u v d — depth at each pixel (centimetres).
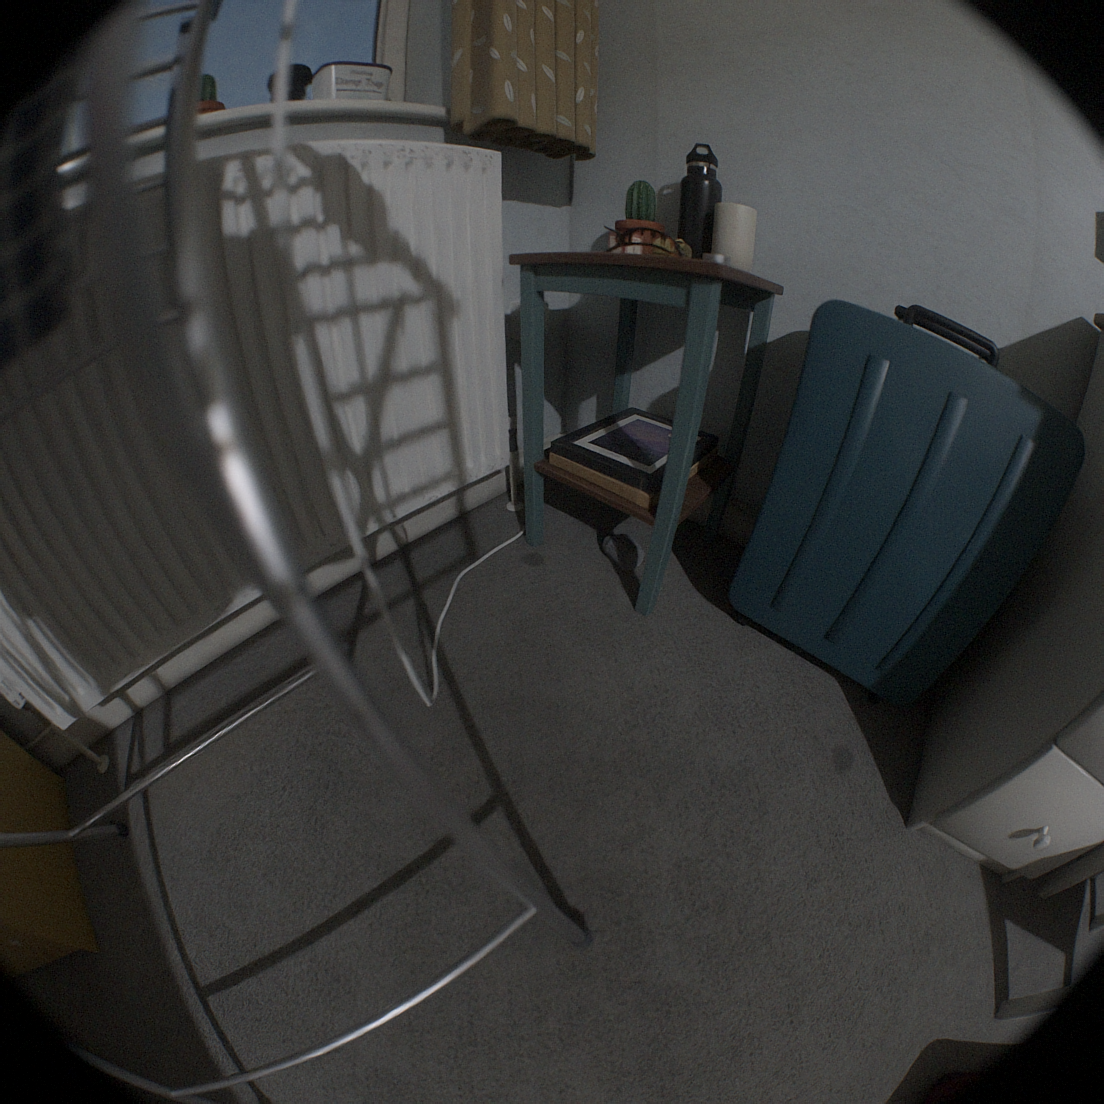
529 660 61.4
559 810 42.9
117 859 22.1
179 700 48.5
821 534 44.5
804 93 24.4
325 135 30.7
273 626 64.3
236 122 19.5
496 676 59.0
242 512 12.8
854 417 34.9
